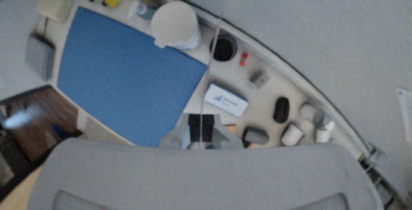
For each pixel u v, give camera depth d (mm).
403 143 138
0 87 283
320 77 328
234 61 511
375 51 93
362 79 165
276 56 406
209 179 60
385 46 72
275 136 598
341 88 275
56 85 547
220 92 516
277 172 63
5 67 292
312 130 587
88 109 580
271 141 605
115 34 478
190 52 505
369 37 87
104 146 71
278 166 66
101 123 603
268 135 597
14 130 1912
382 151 324
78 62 510
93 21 455
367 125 303
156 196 51
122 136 615
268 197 52
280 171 63
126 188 52
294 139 526
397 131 146
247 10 251
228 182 59
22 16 274
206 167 66
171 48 498
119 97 558
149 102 562
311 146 77
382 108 162
